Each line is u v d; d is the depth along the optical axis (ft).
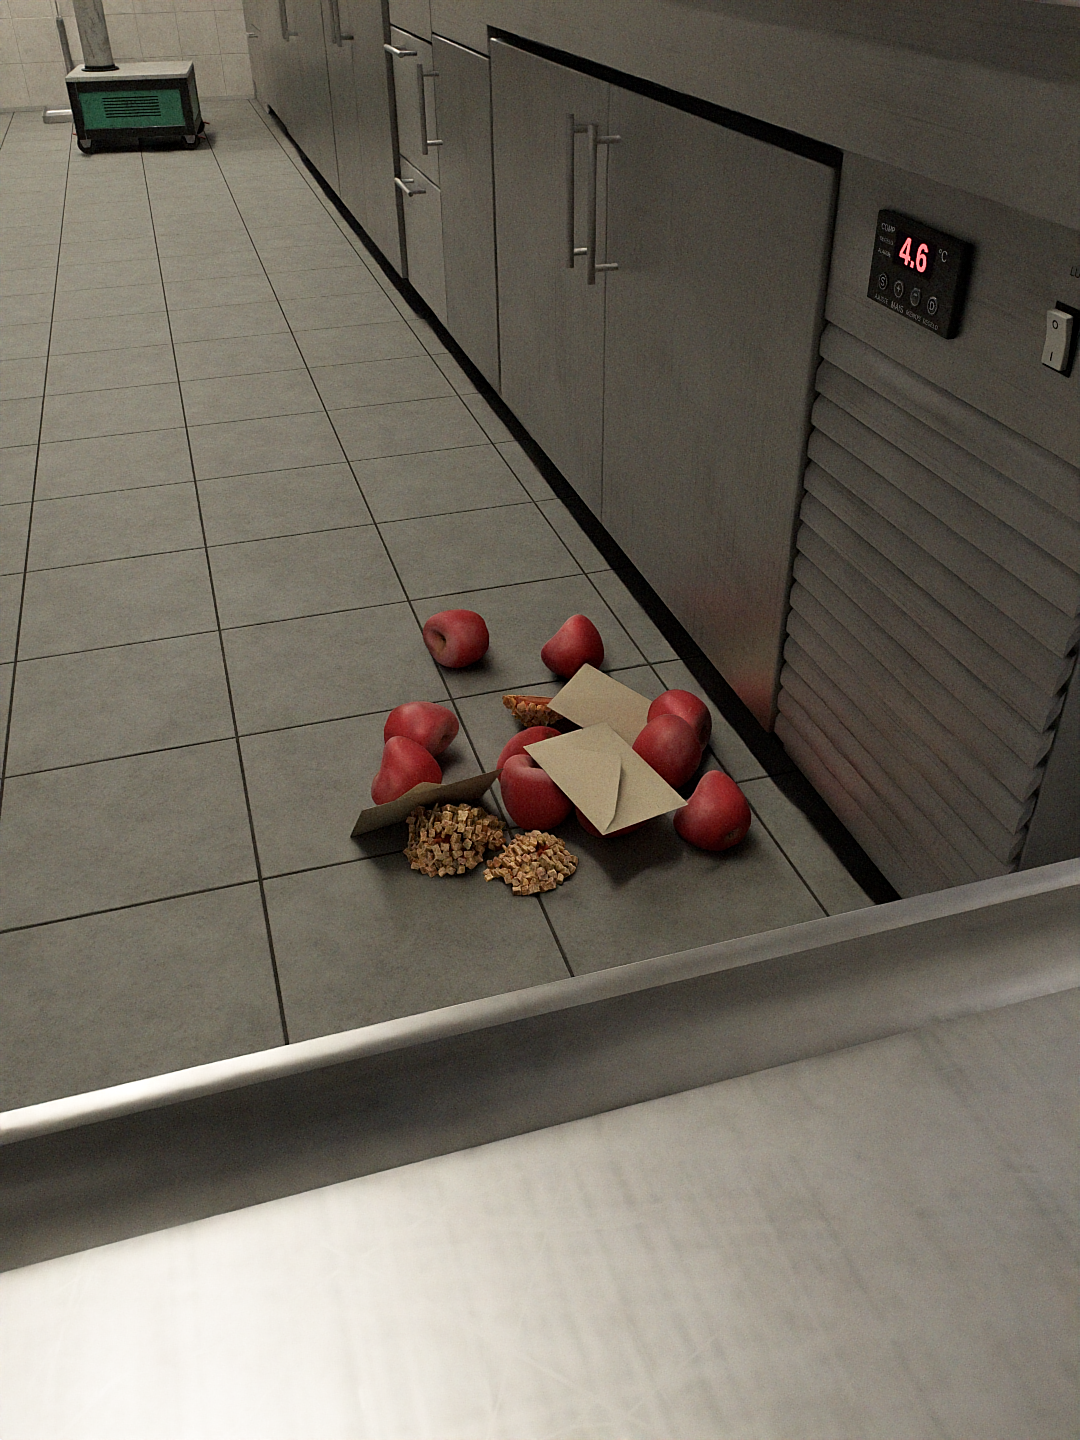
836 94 3.359
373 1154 0.415
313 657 5.930
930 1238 0.390
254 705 5.588
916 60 2.991
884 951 0.461
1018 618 3.149
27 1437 0.343
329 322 10.475
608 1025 0.436
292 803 4.988
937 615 3.515
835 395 3.844
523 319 7.066
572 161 5.419
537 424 7.174
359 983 4.166
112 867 4.675
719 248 4.408
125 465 7.930
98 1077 3.850
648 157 4.886
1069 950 0.486
